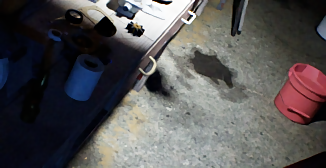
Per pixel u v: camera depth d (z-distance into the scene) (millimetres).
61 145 1796
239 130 3793
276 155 3759
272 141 3857
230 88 4125
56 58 2104
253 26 5015
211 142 3576
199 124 3661
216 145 3575
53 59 2092
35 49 2048
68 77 1978
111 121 3334
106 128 3272
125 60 2275
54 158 1849
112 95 2266
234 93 4098
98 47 2134
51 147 1772
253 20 5103
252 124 3906
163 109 3620
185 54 4210
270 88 4357
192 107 3764
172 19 2673
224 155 3535
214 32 4641
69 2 2416
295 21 5467
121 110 3444
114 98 2306
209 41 4499
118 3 2577
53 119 1865
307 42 5233
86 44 2128
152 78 3817
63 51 2081
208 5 4953
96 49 2120
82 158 3025
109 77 2151
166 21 2637
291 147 3898
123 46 2341
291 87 4093
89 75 1933
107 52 2264
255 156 3658
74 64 1955
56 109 1905
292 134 4020
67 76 2054
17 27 2143
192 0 2961
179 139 3469
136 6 2488
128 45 2361
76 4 2427
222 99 3978
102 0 2539
